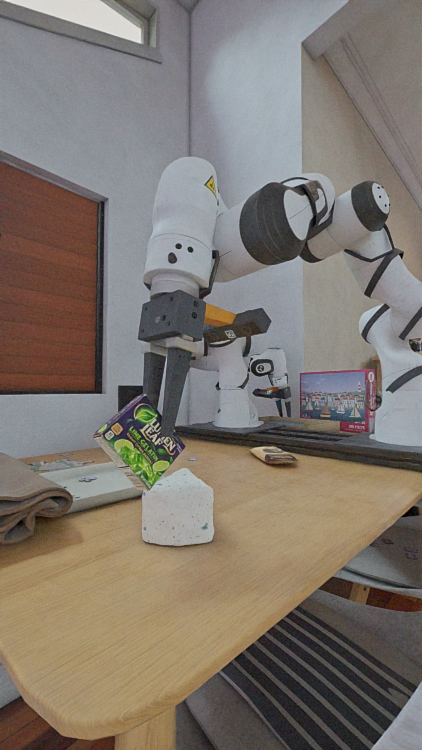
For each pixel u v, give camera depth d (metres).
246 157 2.051
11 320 1.671
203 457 0.873
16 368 1.680
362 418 1.326
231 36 2.174
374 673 0.513
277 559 0.353
